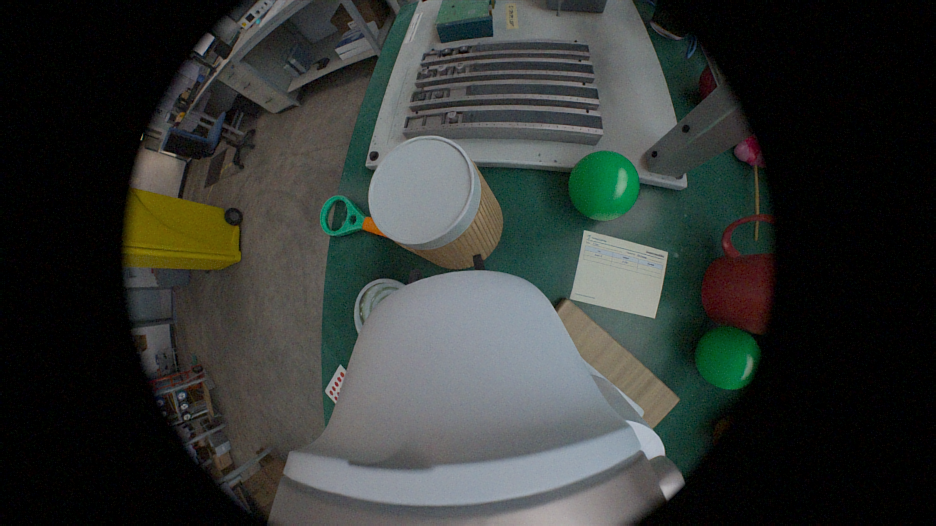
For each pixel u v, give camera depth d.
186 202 1.126
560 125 0.164
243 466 1.050
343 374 0.253
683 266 0.151
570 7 0.174
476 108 0.188
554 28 0.187
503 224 0.209
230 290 1.697
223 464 1.722
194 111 1.271
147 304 2.448
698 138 0.090
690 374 0.137
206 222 1.310
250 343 1.526
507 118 0.179
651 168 0.149
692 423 0.126
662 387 0.138
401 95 0.242
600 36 0.169
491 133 0.194
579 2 0.163
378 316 0.057
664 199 0.160
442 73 0.203
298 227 1.349
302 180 1.381
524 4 0.200
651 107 0.153
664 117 0.149
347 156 0.276
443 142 0.115
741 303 0.094
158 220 0.890
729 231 0.117
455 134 0.205
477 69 0.192
